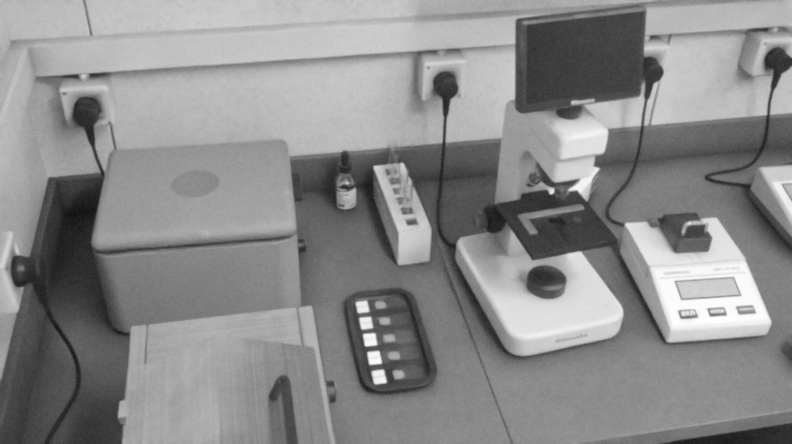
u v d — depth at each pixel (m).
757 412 1.182
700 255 1.349
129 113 1.433
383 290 1.350
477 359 1.251
